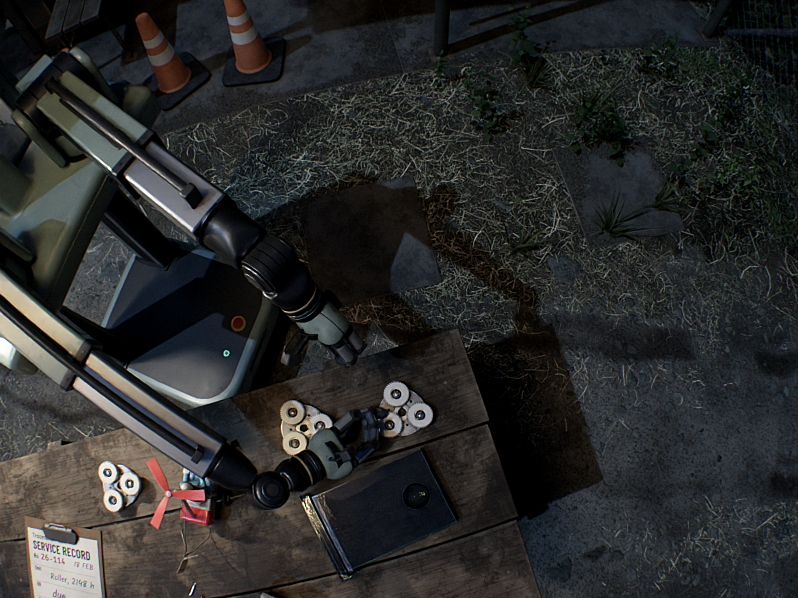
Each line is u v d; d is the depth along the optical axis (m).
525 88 2.227
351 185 2.094
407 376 1.078
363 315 1.957
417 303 1.966
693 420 1.831
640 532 1.725
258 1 2.408
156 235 1.619
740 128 2.189
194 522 0.948
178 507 1.005
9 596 1.626
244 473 0.823
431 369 1.081
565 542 1.726
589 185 2.084
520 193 2.083
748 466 1.772
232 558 0.978
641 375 1.882
